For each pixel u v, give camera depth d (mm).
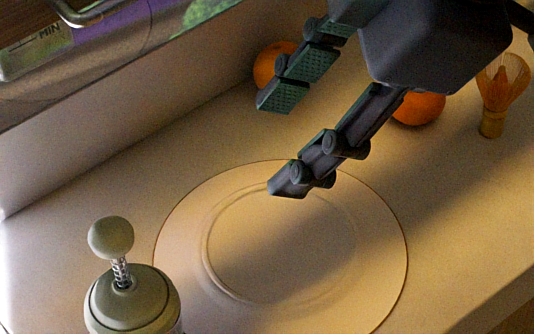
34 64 1010
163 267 1053
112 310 866
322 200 1081
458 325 1007
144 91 1133
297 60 650
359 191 1106
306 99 1212
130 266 895
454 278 1036
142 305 868
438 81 547
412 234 1074
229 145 1170
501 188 1110
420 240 1069
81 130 1106
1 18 651
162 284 888
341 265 1025
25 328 1020
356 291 1014
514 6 555
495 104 1116
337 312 1000
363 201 1094
